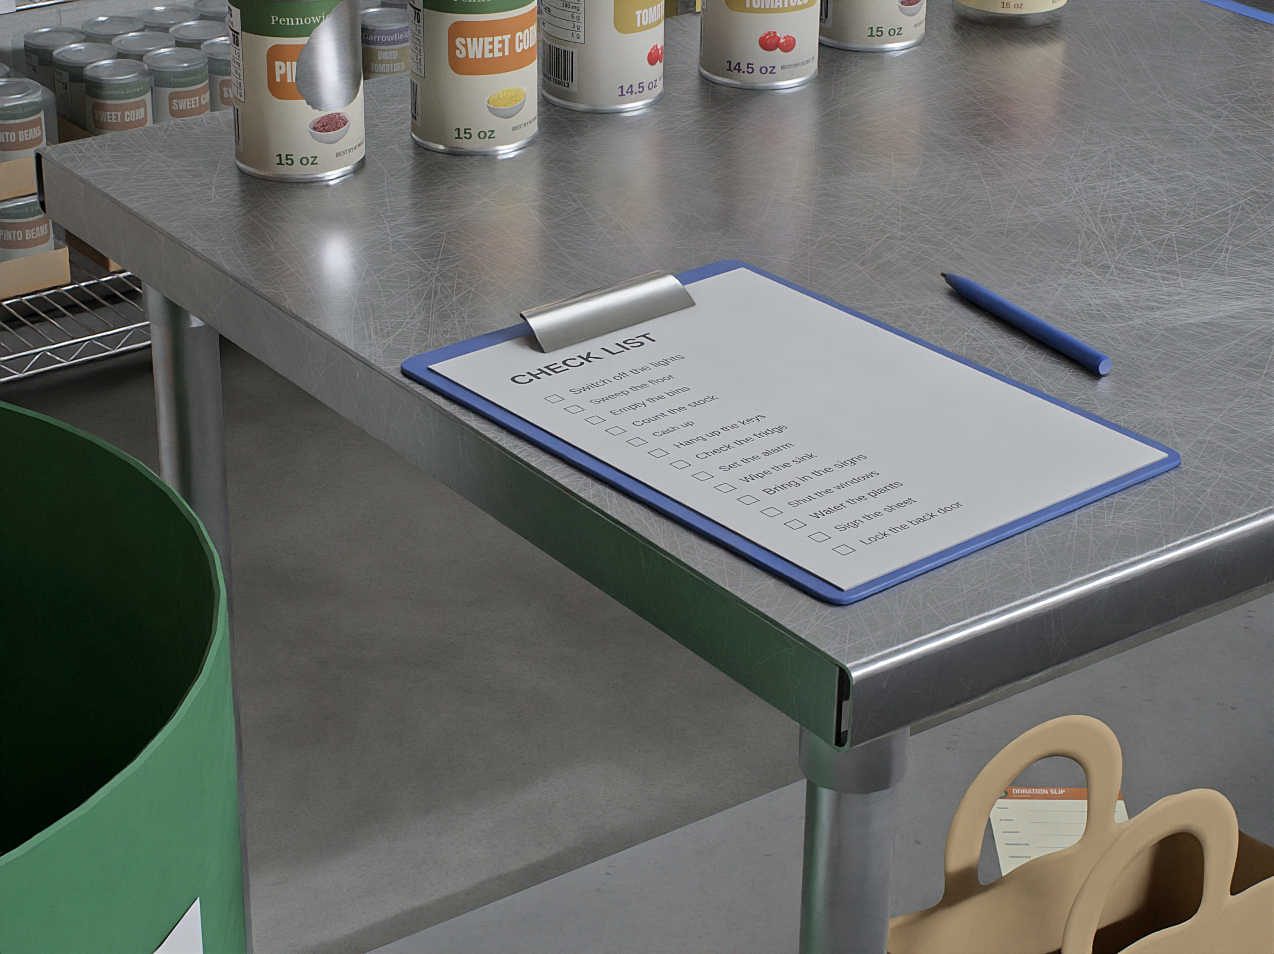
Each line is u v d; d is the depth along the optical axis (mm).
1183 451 1347
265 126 1646
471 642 2975
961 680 1202
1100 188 1665
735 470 1313
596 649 2965
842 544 1248
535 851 2627
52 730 1523
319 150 1653
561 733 2814
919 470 1315
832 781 1260
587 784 2731
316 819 2671
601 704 2865
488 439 1353
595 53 1759
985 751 2319
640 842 2643
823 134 1744
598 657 2950
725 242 1581
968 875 1716
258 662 2933
